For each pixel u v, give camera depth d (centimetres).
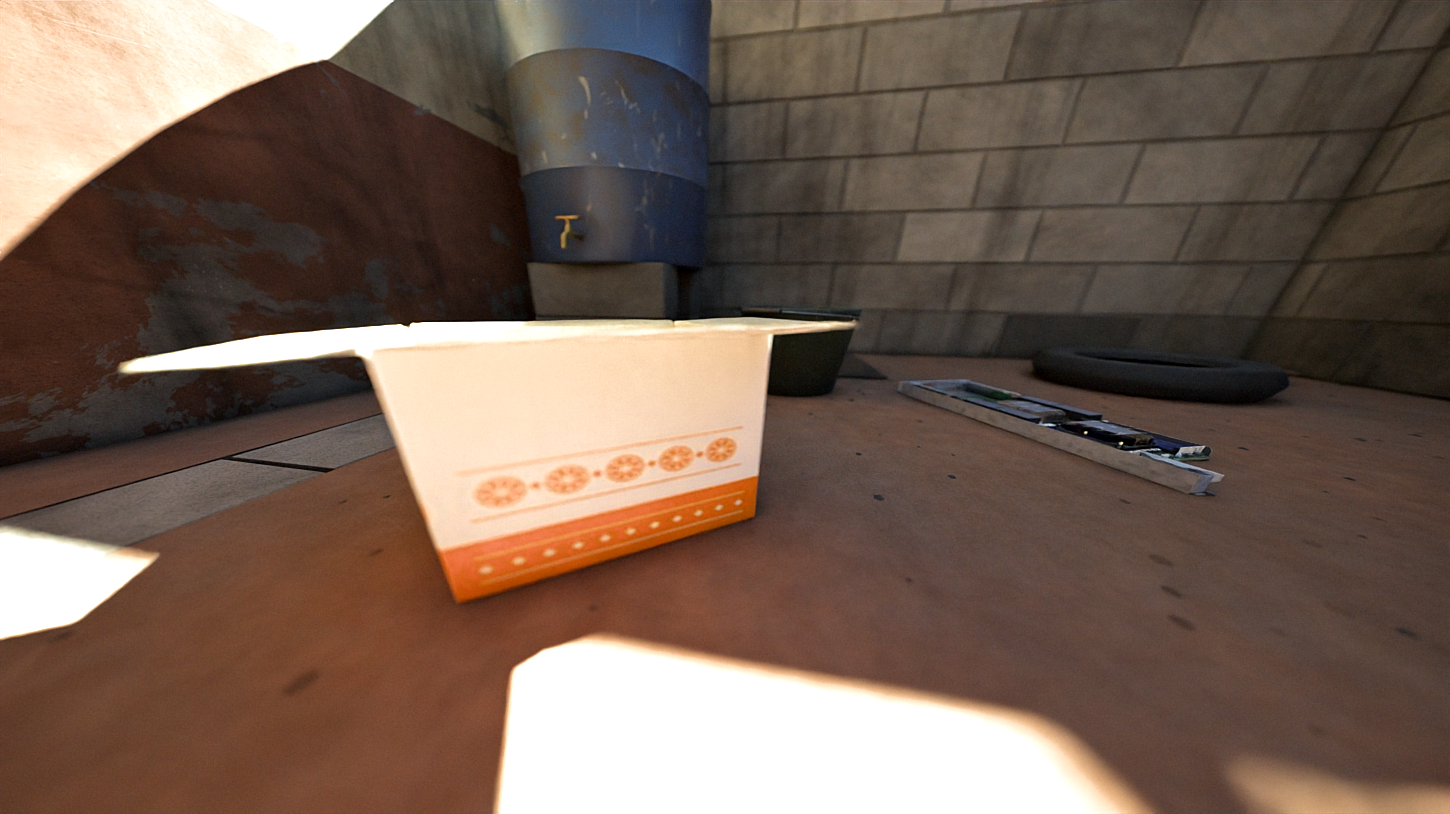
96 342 60.3
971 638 28.6
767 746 21.6
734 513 41.9
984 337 164.3
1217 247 137.7
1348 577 35.6
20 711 22.9
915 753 21.3
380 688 24.5
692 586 33.4
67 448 58.9
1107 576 35.3
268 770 20.2
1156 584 34.4
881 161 146.0
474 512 28.6
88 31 56.6
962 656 27.2
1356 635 29.3
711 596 32.3
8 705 23.2
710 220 165.7
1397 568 36.9
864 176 148.9
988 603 32.0
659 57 99.3
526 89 102.2
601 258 115.0
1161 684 25.4
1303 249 133.7
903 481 53.2
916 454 62.5
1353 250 123.1
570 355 27.4
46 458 56.9
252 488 49.2
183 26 64.9
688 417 34.1
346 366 94.8
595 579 34.1
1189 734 22.5
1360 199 123.2
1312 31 113.6
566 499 31.7
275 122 77.3
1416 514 46.4
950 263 155.8
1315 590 33.9
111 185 60.0
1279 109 121.2
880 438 69.5
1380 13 110.0
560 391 28.0
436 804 19.0
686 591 32.8
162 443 63.0
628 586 33.3
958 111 136.0
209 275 71.0
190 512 43.7
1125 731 22.6
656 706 23.6
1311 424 80.8
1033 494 50.1
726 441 37.3
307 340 27.5
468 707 23.4
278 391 82.6
